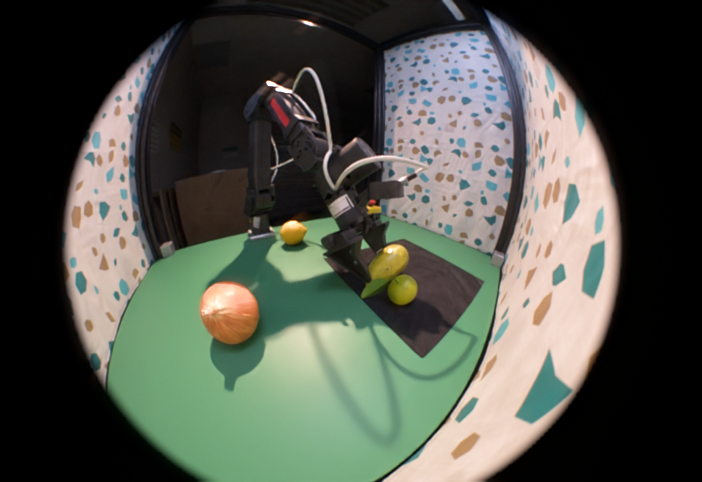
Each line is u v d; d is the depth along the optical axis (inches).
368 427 2.81
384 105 20.61
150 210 8.51
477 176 14.16
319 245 15.92
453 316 7.41
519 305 3.90
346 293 9.69
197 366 3.65
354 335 6.85
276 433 2.28
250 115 10.28
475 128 11.64
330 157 9.84
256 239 16.45
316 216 139.56
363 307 8.61
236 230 44.29
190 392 2.35
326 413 3.36
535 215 4.74
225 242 15.65
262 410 3.02
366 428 2.78
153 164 20.37
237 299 5.25
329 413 3.37
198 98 40.65
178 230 35.21
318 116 99.01
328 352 5.93
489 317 6.72
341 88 80.20
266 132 12.30
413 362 5.27
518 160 8.17
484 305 7.77
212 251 13.47
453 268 12.34
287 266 12.15
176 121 26.96
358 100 100.28
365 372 5.05
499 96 6.37
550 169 2.40
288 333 6.68
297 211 136.77
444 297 9.02
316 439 2.33
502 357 2.76
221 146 78.70
